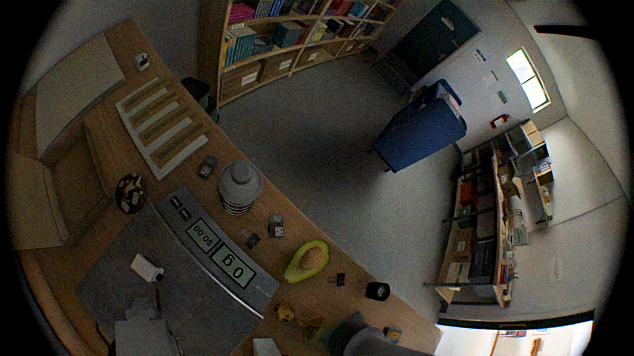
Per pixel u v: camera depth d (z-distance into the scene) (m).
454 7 1.685
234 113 1.413
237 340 0.229
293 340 0.318
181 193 0.306
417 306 1.591
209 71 1.001
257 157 1.387
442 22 2.047
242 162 0.235
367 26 2.217
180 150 0.339
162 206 0.266
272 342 0.279
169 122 0.341
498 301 1.014
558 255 0.721
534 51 1.073
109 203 0.227
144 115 0.310
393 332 0.401
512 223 1.612
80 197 0.184
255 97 1.557
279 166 1.446
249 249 0.358
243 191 0.249
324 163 1.646
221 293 0.253
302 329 0.302
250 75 1.295
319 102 1.888
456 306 1.580
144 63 0.324
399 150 1.621
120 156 0.269
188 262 0.246
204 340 0.203
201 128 0.376
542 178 1.330
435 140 1.327
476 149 2.915
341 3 1.155
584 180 0.636
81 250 0.156
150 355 0.064
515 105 1.949
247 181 0.239
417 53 2.802
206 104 1.079
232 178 0.234
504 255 1.167
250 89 1.456
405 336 0.436
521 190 1.627
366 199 1.725
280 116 1.607
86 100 0.207
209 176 0.367
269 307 0.329
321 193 1.533
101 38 0.229
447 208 2.432
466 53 2.067
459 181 2.630
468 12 1.504
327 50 2.193
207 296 0.240
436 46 2.464
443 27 2.107
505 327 0.835
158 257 0.222
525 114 1.870
